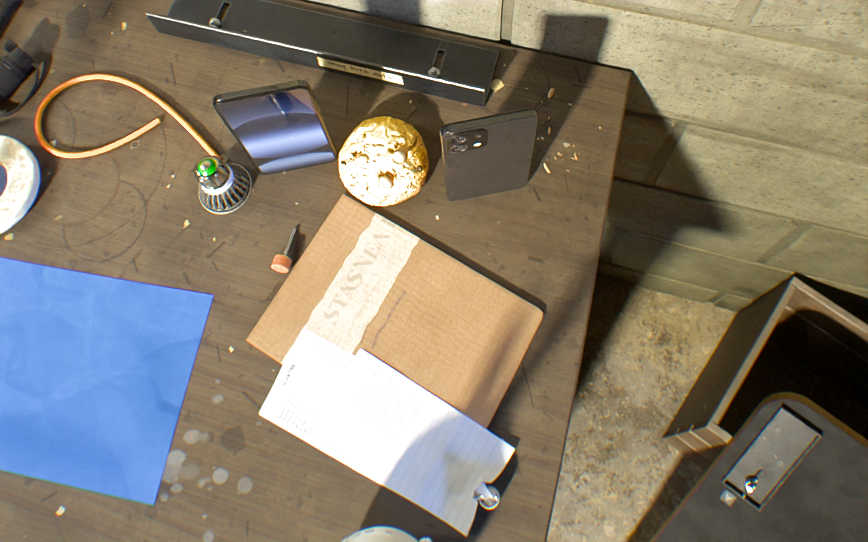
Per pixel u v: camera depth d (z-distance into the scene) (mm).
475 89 737
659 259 1284
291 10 831
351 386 646
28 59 799
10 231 731
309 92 617
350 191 720
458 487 608
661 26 705
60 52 824
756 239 1089
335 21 822
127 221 731
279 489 617
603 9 707
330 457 626
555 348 658
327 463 624
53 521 612
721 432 1065
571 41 769
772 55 697
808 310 1186
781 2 630
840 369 1272
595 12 714
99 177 754
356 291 684
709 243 1154
